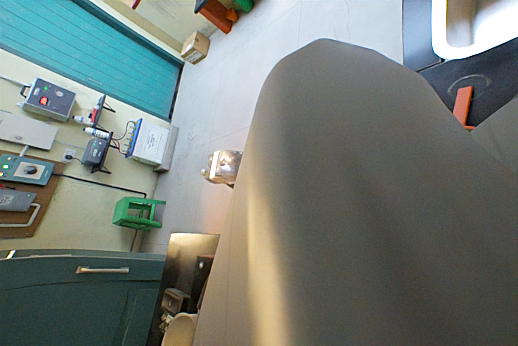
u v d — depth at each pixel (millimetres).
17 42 3104
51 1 3378
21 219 2726
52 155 2961
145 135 3412
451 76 536
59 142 2996
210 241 933
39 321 939
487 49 513
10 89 2881
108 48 3661
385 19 1768
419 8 632
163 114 4058
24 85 2914
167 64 4245
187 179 3078
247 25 3144
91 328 1015
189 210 2830
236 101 2817
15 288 912
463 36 679
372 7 1877
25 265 924
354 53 56
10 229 2683
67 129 3086
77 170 3085
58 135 3024
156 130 3525
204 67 3698
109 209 3245
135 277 1126
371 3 1895
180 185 3157
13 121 2771
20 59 2979
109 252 1949
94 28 3595
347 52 55
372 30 1815
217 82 3274
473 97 499
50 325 953
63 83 3144
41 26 3256
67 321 976
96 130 3006
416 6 639
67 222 2956
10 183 2721
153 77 4042
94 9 3547
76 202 3033
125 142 3492
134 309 1114
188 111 3649
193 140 3276
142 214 3361
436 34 582
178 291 959
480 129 80
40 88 2851
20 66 2964
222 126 2873
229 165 1605
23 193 2686
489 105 480
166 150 3524
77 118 3052
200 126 3253
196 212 2718
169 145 3560
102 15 3605
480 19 734
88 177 3146
